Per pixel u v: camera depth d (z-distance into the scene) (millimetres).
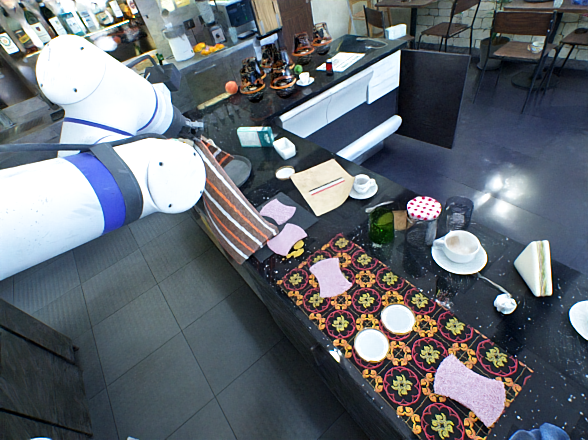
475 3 3283
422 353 718
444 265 853
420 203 853
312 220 1095
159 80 619
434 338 737
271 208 1170
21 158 2466
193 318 1996
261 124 1711
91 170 329
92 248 2711
